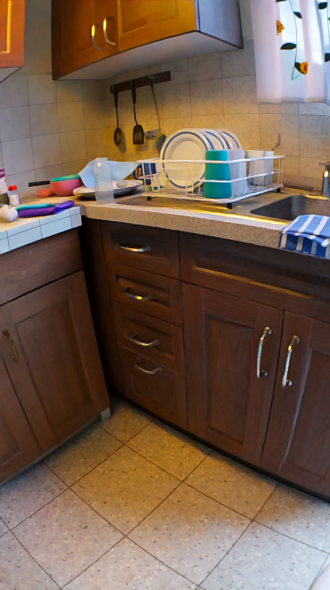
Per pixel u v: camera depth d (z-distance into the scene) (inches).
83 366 48.49
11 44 33.48
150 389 48.87
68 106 56.87
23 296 37.79
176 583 29.70
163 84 51.96
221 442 43.08
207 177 33.38
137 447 50.33
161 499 41.46
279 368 32.39
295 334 29.78
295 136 42.45
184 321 38.59
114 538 35.71
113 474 45.54
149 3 33.55
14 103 48.04
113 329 48.82
